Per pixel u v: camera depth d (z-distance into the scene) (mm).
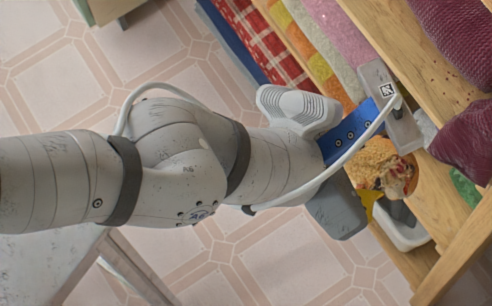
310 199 845
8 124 1987
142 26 2098
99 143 616
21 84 2029
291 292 1845
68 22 2099
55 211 582
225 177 676
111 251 1162
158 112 671
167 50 2073
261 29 1680
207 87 2036
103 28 2094
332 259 1877
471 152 1025
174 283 1847
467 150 1029
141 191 622
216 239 1889
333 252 1883
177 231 1895
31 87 2027
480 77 1044
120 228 1894
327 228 843
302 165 781
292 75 1640
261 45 1669
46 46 2071
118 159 617
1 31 2086
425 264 1737
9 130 1981
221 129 726
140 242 1882
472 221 1167
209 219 1908
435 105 1079
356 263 1874
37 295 1058
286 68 1646
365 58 1289
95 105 2012
